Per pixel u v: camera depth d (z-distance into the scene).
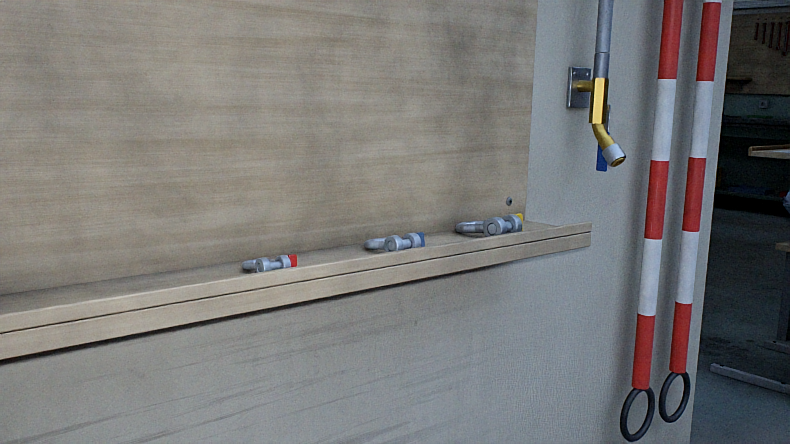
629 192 1.341
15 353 0.574
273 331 0.887
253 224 0.826
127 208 0.731
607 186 1.294
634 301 1.406
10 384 0.703
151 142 0.738
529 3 1.068
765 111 8.033
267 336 0.882
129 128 0.721
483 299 1.125
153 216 0.750
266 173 0.827
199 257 0.789
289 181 0.848
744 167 8.246
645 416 1.496
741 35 8.119
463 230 0.992
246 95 0.798
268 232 0.840
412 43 0.937
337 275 0.769
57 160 0.683
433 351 1.070
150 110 0.732
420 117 0.964
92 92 0.694
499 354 1.168
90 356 0.748
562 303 1.257
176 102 0.748
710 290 4.538
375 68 0.905
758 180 8.151
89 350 0.747
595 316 1.328
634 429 1.475
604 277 1.328
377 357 1.001
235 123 0.794
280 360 0.899
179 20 0.738
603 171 1.280
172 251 0.768
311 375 0.933
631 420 1.462
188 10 0.743
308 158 0.861
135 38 0.713
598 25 1.150
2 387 0.699
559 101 1.175
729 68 8.243
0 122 0.648
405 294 1.018
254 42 0.795
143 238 0.746
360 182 0.915
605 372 1.376
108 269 0.728
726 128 7.639
